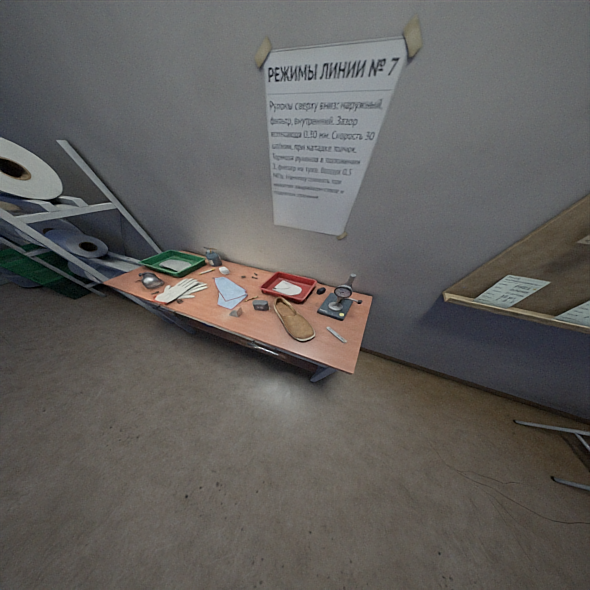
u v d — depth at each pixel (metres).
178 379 1.184
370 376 1.245
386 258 0.606
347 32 0.281
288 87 0.355
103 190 0.823
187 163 0.581
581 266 0.416
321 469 0.869
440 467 0.889
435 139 0.341
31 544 0.680
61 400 1.064
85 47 0.422
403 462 0.899
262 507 0.770
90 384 1.141
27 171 0.689
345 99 0.340
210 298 0.739
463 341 0.833
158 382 1.165
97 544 0.685
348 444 0.948
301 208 0.565
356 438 0.969
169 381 1.172
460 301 0.572
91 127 0.600
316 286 0.831
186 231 0.910
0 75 0.562
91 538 0.695
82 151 0.708
